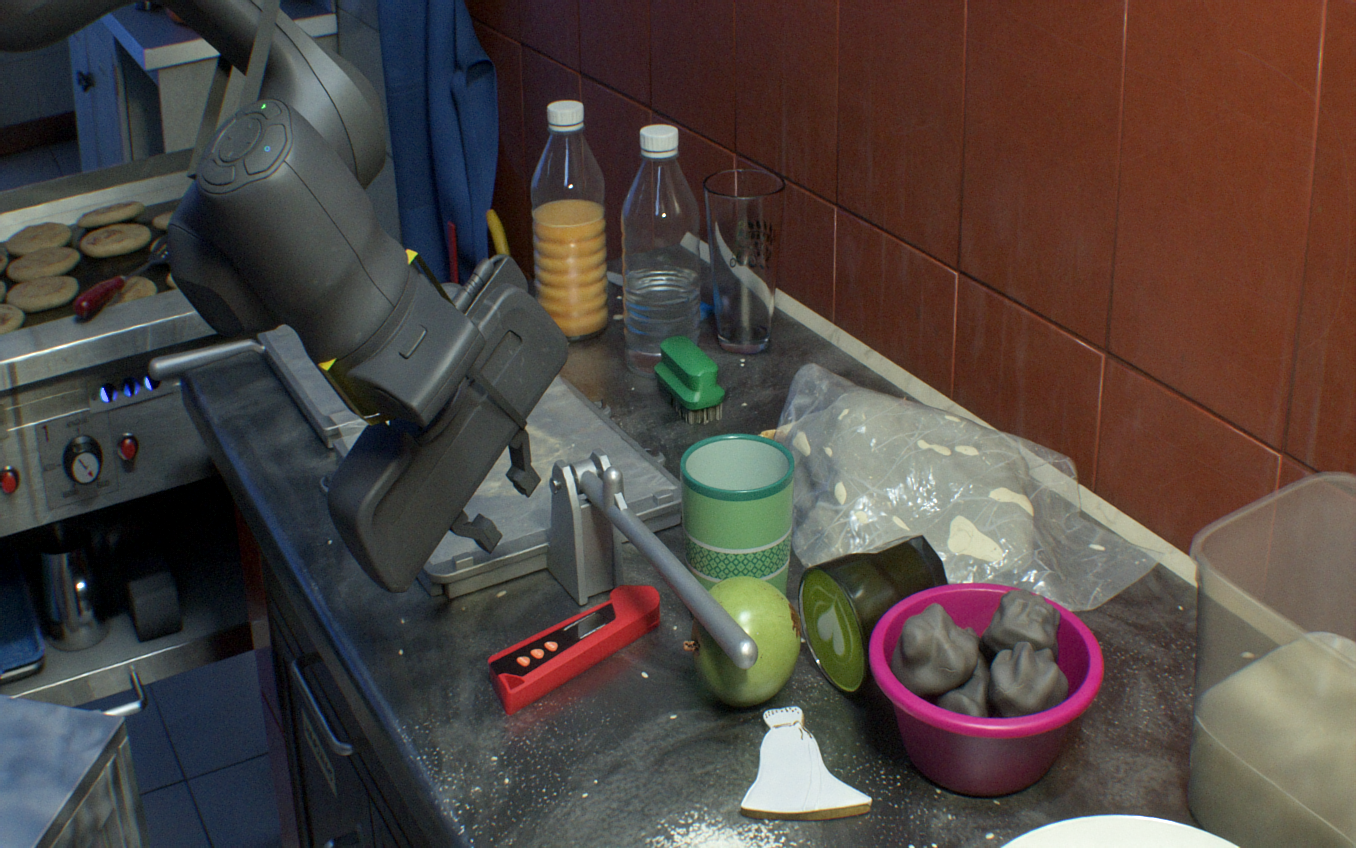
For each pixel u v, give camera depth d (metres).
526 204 2.414
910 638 1.048
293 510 1.398
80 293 1.897
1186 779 1.052
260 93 1.048
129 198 2.166
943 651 1.044
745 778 1.074
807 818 1.032
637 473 1.402
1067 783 1.056
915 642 1.045
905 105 1.523
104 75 3.525
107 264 1.982
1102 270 1.318
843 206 1.652
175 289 1.789
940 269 1.523
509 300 1.082
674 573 1.131
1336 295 1.092
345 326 0.982
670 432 1.524
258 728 2.752
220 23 1.014
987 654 1.091
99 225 2.059
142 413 1.772
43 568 1.890
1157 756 1.076
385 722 1.136
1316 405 1.128
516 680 1.147
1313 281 1.109
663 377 1.568
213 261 0.982
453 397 1.054
